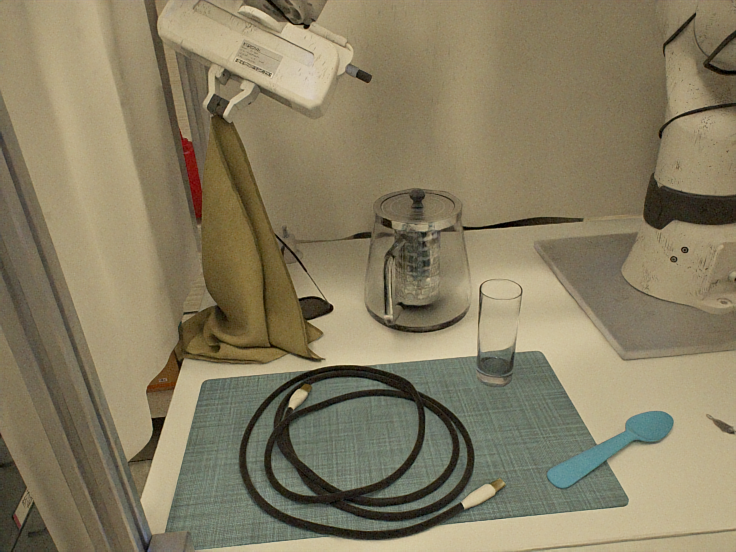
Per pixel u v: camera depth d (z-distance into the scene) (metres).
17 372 0.381
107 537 0.427
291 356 0.706
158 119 0.742
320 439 0.581
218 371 0.687
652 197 0.740
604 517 0.491
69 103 0.506
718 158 0.666
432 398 0.616
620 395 0.620
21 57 0.398
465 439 0.565
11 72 0.393
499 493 0.514
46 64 0.466
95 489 0.408
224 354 0.687
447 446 0.565
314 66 0.610
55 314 0.336
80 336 0.366
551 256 0.871
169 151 0.781
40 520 1.214
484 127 0.924
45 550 1.223
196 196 1.318
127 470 0.426
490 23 0.851
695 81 0.681
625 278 0.801
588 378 0.646
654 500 0.504
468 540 0.478
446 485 0.525
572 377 0.649
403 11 0.827
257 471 0.549
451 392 0.633
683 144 0.683
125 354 0.543
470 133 0.932
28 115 0.410
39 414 0.364
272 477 0.533
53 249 0.340
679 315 0.722
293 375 0.671
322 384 0.655
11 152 0.304
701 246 0.709
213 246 0.681
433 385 0.645
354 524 0.493
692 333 0.688
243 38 0.617
